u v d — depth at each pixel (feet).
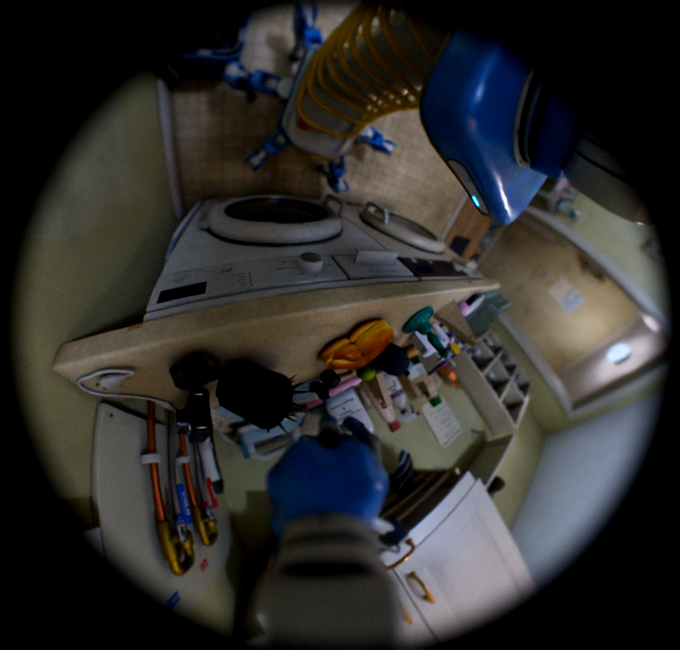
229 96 1.015
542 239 4.415
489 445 2.288
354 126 1.407
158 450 0.738
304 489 0.265
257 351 0.827
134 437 0.578
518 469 2.135
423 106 0.284
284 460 0.342
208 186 1.863
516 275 5.918
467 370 3.165
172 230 1.640
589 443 1.384
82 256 0.399
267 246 1.286
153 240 1.194
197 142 1.302
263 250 1.183
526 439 2.637
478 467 1.936
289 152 2.003
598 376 2.332
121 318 0.748
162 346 0.509
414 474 1.942
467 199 4.113
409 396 2.936
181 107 0.847
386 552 0.756
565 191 1.599
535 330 5.528
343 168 1.943
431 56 0.261
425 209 3.987
